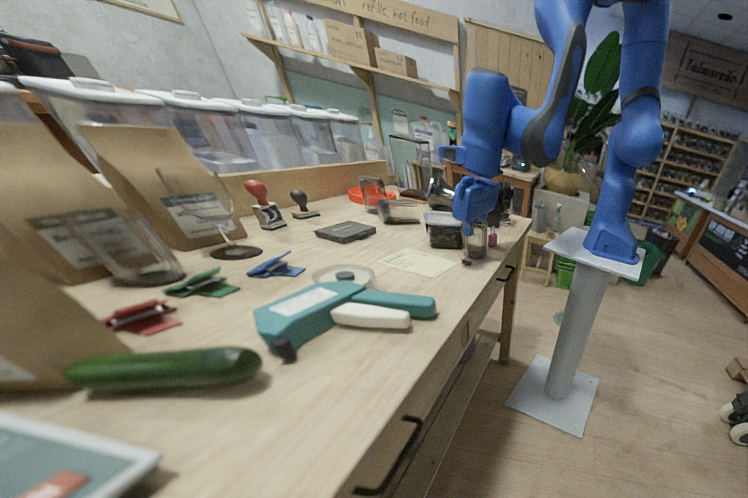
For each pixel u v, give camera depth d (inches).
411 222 32.18
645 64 24.22
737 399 55.63
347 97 89.19
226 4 78.67
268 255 20.78
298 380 13.11
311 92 89.22
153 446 9.86
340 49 75.96
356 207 32.28
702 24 139.96
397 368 14.91
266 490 9.54
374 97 88.20
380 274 21.95
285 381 12.93
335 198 33.16
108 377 10.28
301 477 10.06
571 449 49.15
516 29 76.55
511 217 42.57
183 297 15.71
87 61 64.56
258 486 9.59
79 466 7.89
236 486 9.46
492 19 75.75
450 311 20.01
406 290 20.95
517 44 78.00
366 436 11.71
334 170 32.64
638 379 68.24
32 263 14.04
